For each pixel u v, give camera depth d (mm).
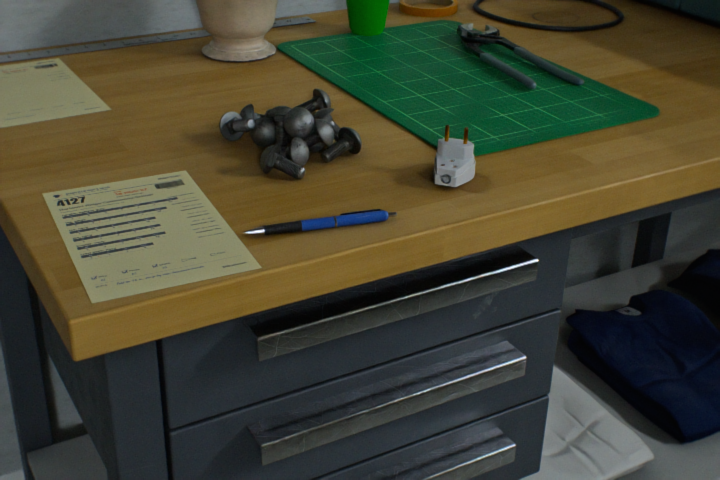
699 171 1032
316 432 910
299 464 966
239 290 803
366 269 862
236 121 1039
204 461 903
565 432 1517
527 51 1308
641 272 2040
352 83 1222
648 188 1003
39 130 1073
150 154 1021
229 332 855
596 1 1584
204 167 994
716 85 1247
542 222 947
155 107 1143
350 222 881
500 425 1097
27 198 923
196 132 1077
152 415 851
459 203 930
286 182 965
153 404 847
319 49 1344
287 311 868
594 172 1000
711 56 1355
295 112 991
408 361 981
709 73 1289
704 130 1108
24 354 1441
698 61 1334
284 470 959
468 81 1236
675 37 1434
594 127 1103
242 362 876
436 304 917
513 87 1219
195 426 881
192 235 863
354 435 987
